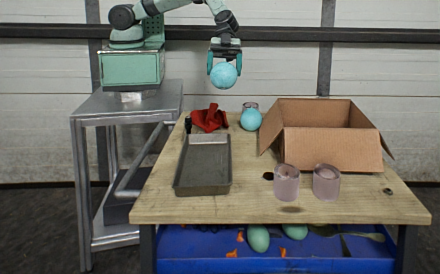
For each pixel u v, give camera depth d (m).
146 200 0.639
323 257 0.687
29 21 1.515
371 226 0.827
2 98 1.588
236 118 1.068
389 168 0.774
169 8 1.210
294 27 1.548
